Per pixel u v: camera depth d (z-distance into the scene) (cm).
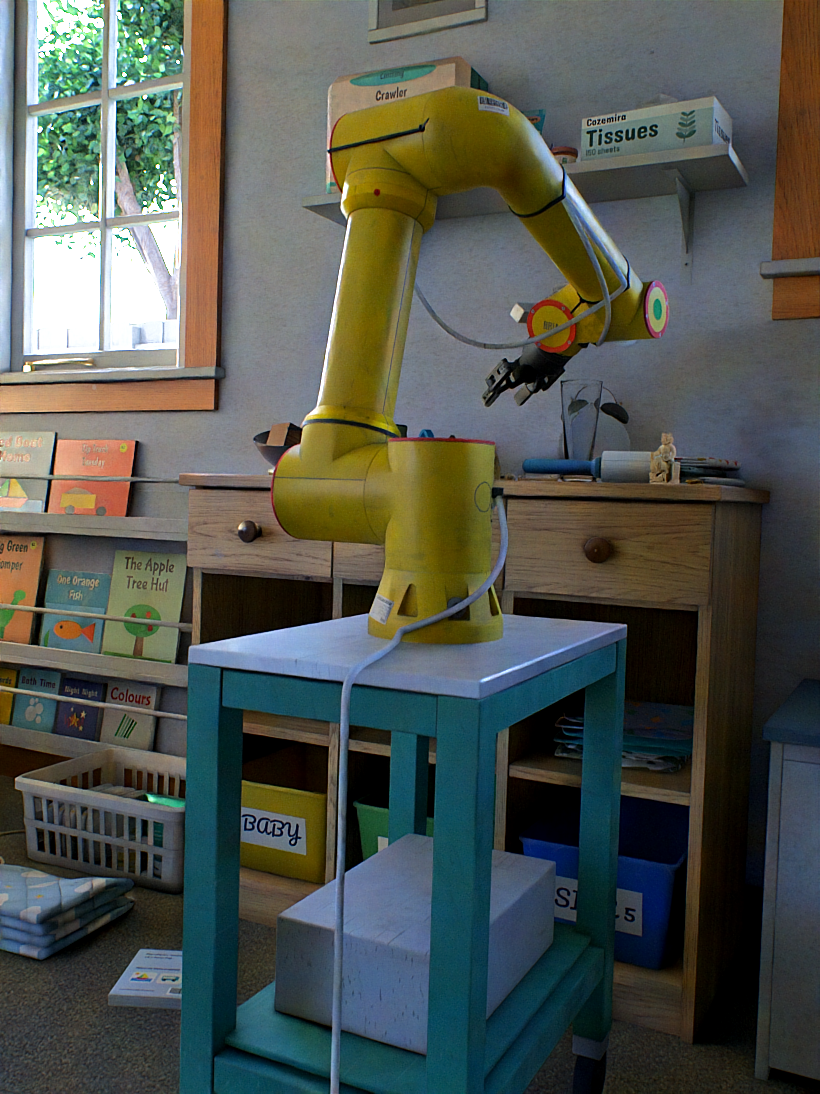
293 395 220.4
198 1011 99.0
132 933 172.9
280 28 219.4
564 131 190.9
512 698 92.1
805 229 170.3
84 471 246.1
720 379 179.1
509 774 155.0
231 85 225.7
